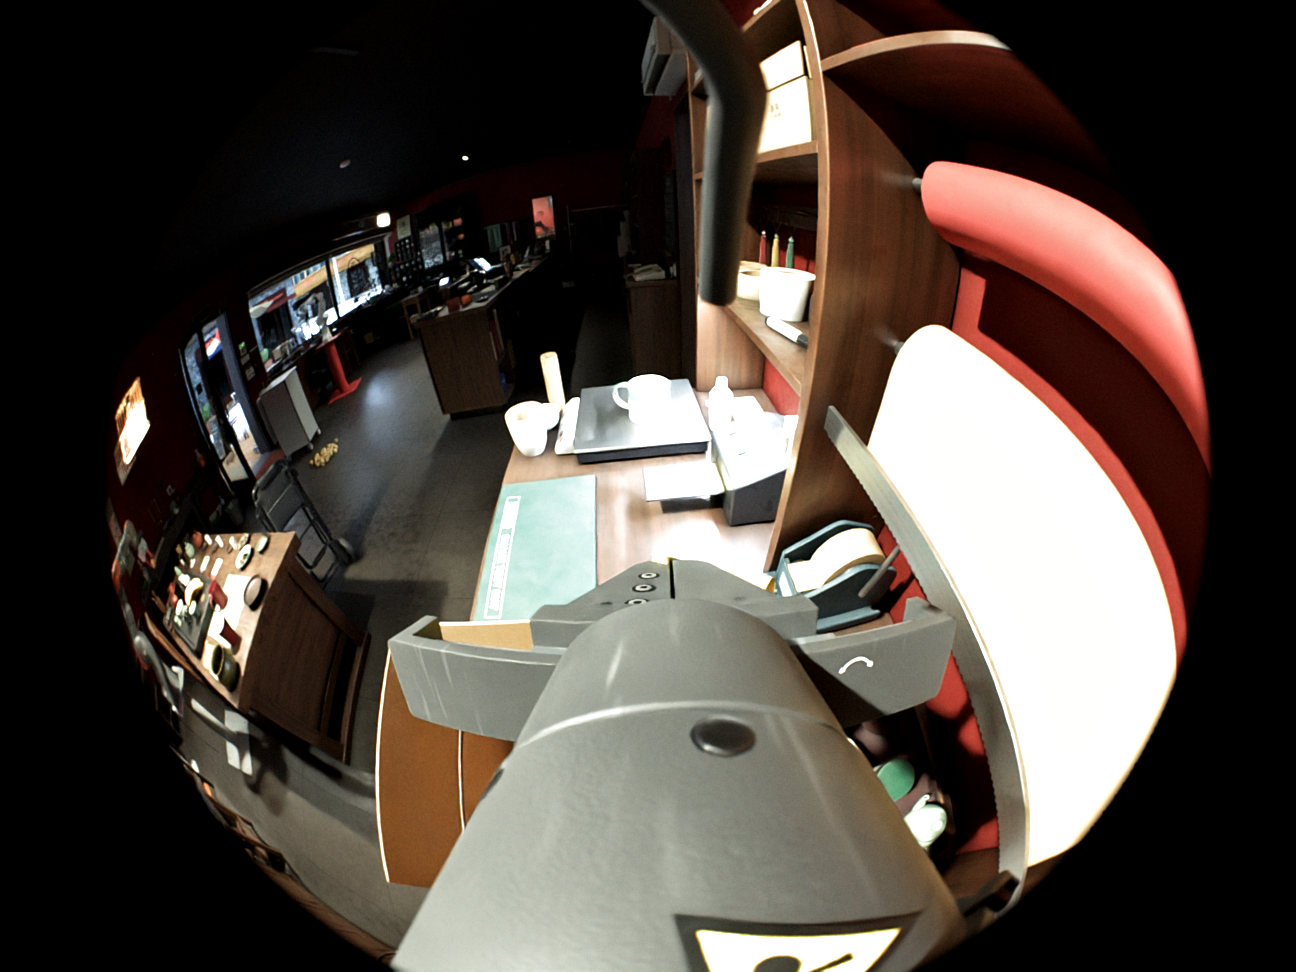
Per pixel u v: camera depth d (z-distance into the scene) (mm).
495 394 2768
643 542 690
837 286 311
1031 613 144
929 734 356
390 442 2719
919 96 121
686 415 918
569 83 1646
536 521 724
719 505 752
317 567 1684
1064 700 85
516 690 75
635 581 139
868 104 171
